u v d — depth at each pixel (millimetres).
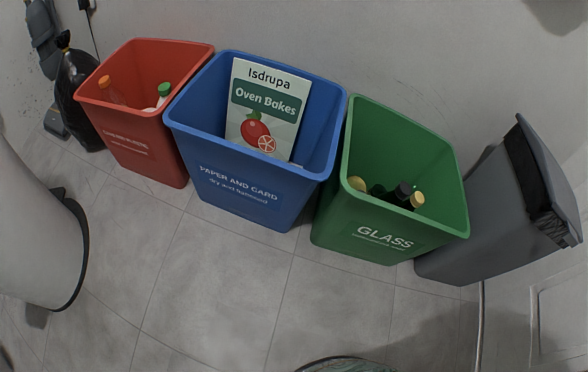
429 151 553
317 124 589
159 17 420
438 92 435
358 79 483
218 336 467
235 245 580
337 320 548
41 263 249
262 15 406
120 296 433
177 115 387
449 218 463
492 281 649
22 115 415
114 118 374
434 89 434
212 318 483
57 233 318
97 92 401
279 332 505
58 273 307
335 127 422
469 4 253
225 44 480
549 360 254
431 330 577
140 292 457
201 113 481
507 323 496
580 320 197
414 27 343
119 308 418
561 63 200
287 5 379
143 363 378
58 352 277
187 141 384
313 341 511
